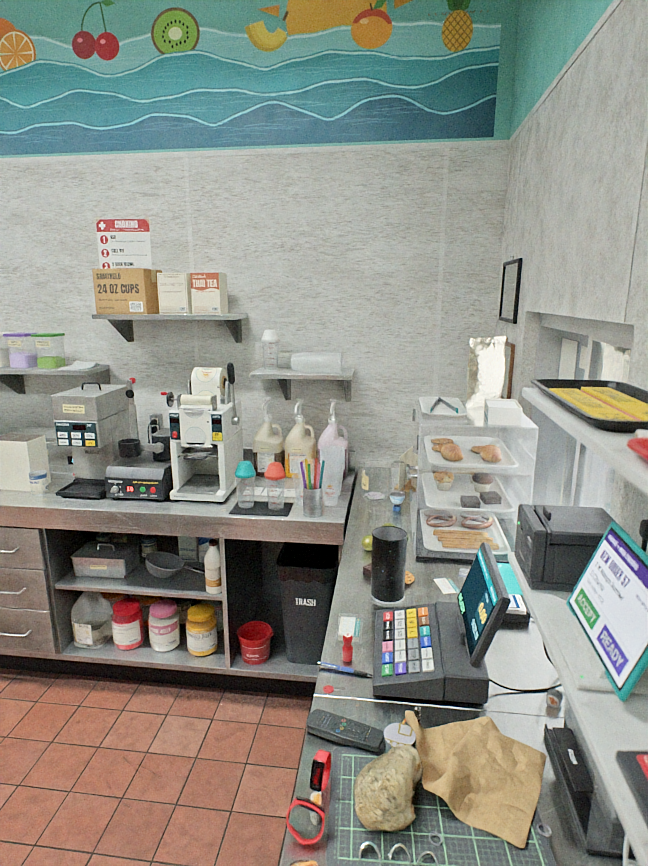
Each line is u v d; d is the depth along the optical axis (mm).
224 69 2498
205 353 2827
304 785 999
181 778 2085
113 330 2863
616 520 1175
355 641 1413
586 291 1398
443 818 932
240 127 2547
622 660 778
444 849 880
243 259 2689
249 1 2420
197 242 2699
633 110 1150
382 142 2484
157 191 2666
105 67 2562
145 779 2080
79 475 2598
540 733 1116
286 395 2807
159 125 2592
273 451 2699
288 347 2763
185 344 2830
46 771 2117
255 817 1929
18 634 2504
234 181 2609
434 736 1107
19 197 2762
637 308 1104
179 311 2598
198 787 2047
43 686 2578
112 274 2559
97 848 1822
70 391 2499
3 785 2057
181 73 2525
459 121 2423
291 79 2471
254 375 2566
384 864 857
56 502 2416
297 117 2505
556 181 1689
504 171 2448
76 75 2587
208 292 2557
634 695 793
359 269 2629
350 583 1696
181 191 2651
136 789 2039
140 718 2382
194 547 2701
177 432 2376
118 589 2468
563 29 1660
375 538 1558
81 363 2835
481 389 1949
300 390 2808
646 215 1076
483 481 1955
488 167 2453
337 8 2382
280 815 1936
